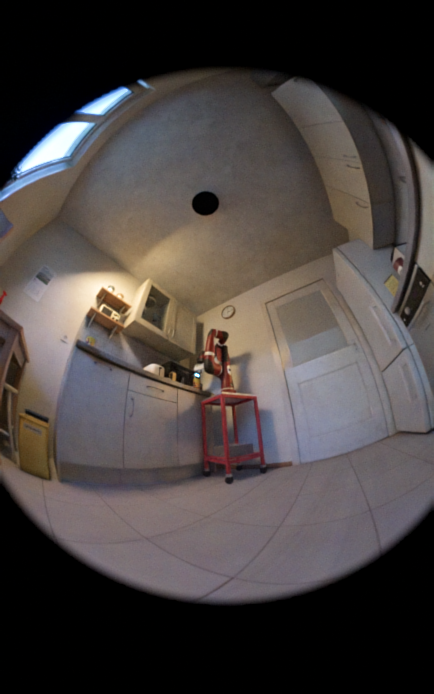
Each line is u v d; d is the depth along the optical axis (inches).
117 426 32.65
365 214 30.84
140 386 44.40
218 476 46.99
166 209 56.75
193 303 108.72
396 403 30.75
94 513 8.54
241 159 40.36
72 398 25.25
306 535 7.67
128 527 8.90
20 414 11.06
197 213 59.10
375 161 12.28
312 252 79.67
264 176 46.86
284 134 27.80
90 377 31.63
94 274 60.37
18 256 21.45
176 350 84.92
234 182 49.54
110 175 34.98
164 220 61.10
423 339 18.36
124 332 68.26
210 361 65.19
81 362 30.65
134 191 45.72
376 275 36.24
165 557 4.68
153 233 65.52
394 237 31.45
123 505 15.44
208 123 24.57
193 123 23.77
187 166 41.42
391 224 27.96
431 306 13.64
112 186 39.96
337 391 52.22
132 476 29.74
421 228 8.80
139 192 46.83
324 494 17.71
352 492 13.68
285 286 88.21
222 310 105.14
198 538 10.01
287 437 54.53
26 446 8.89
